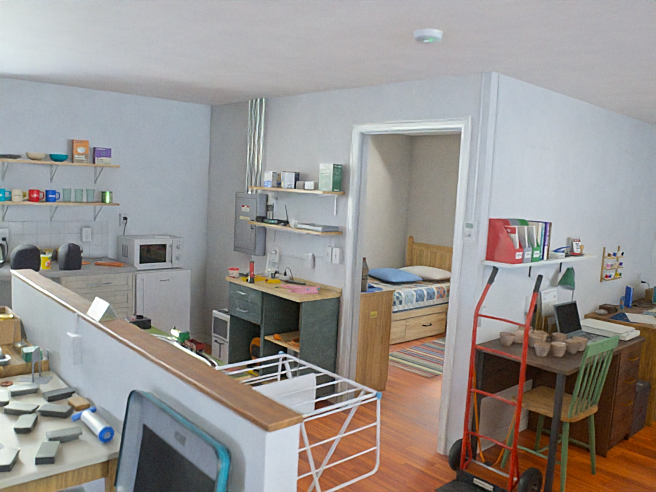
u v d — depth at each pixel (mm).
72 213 4758
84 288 4332
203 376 1596
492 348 3358
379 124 3877
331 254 4252
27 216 4522
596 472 3395
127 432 1718
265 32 2664
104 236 4957
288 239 4681
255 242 4860
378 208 7272
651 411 4108
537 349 3236
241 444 1394
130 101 4981
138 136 5068
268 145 4847
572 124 3974
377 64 3246
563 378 3031
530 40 2531
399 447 3635
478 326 3405
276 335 4276
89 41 2995
